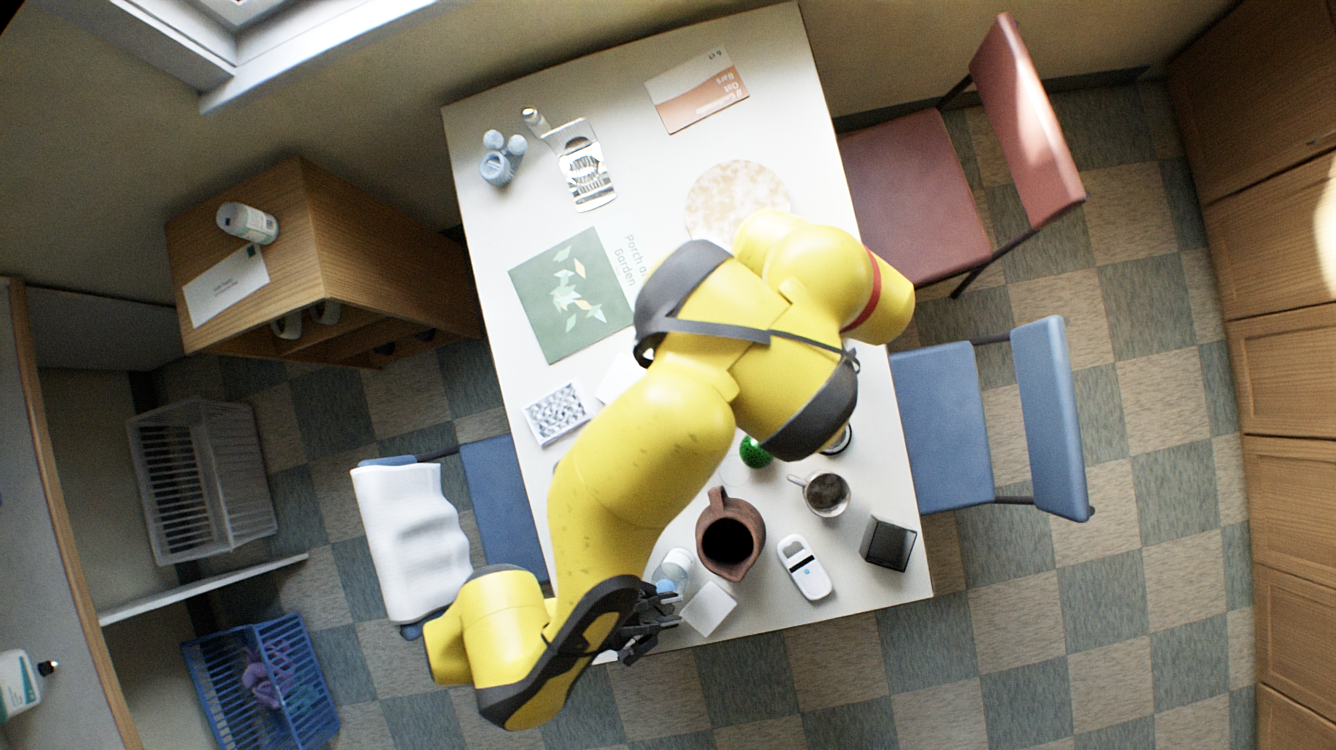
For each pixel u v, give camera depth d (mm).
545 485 1199
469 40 982
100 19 607
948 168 1296
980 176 1721
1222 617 1826
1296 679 1554
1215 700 1865
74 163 876
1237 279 1511
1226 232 1501
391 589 1160
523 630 616
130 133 876
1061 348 998
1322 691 1447
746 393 490
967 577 1889
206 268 1169
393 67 990
